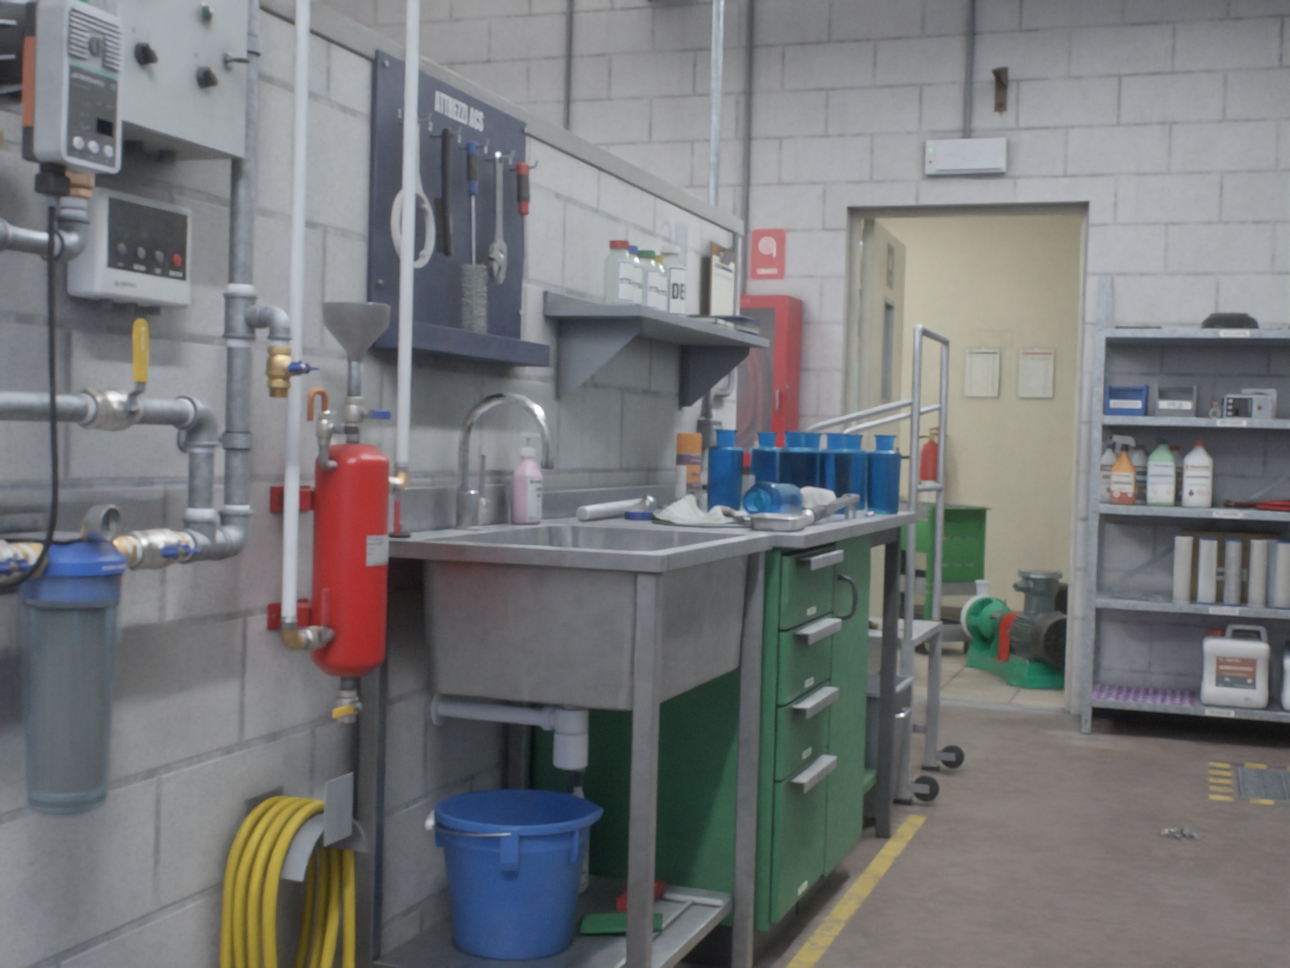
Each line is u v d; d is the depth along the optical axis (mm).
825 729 3547
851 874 3979
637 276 3449
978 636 7921
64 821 2000
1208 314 6272
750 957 3109
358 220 2634
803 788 3366
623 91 7079
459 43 7345
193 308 2215
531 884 2677
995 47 6530
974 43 6559
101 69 1653
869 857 4149
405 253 2559
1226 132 6238
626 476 3908
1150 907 3765
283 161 2415
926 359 10034
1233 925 3640
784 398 6609
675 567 2533
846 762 3777
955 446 9982
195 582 2243
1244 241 6222
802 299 6821
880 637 4825
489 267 3026
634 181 3867
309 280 2497
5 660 1890
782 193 6843
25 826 1933
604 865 3316
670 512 3560
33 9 1612
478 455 3104
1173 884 3973
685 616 2710
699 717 3241
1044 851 4264
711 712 3232
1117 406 6047
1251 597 5893
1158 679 6359
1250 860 4231
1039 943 3465
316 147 2502
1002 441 9884
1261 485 6217
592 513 3379
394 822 2832
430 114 2707
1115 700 6016
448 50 7365
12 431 1887
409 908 2899
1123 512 5994
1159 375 6337
